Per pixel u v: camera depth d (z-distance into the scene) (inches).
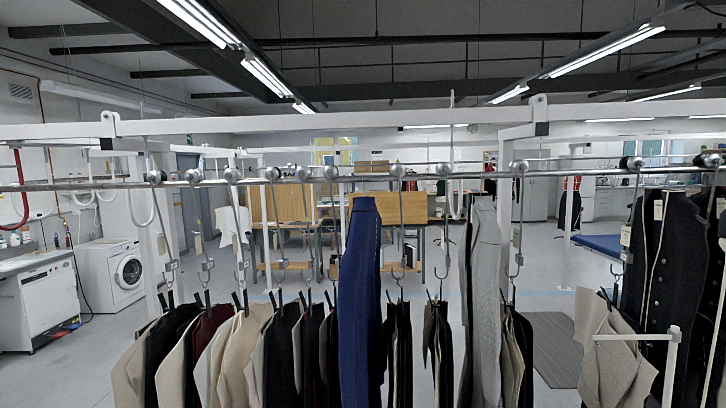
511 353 40.63
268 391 43.08
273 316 46.47
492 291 33.88
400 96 299.61
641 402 39.41
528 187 328.22
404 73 334.17
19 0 113.49
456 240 273.09
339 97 301.79
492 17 323.39
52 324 129.88
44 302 126.96
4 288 119.06
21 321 120.74
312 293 173.00
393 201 173.95
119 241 163.53
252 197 181.04
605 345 45.11
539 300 156.30
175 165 247.38
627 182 326.82
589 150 328.54
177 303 64.30
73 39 149.22
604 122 333.67
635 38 122.72
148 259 80.85
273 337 43.88
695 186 315.73
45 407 96.19
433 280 185.93
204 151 130.34
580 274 188.04
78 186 45.81
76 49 150.46
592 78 291.14
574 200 252.25
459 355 115.05
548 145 339.05
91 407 95.61
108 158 184.46
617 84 291.07
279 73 163.06
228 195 337.32
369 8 326.49
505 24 323.87
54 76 151.26
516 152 323.72
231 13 332.13
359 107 340.74
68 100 160.88
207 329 47.98
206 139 295.08
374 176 44.12
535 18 322.04
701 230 37.14
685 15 316.60
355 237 37.46
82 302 155.75
